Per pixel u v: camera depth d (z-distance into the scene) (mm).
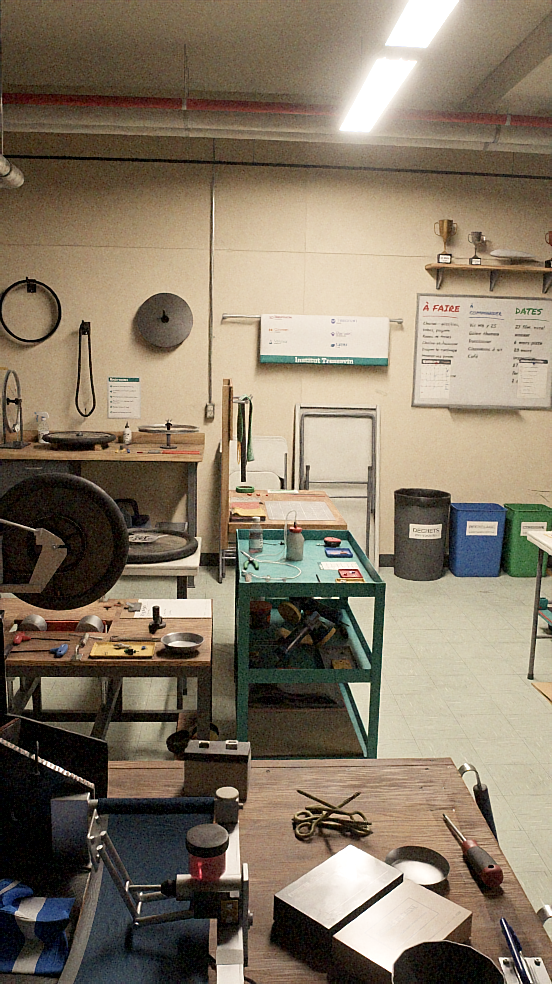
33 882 1080
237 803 1123
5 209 5574
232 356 5852
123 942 924
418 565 5811
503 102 4872
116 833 1091
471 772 3188
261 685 3297
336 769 1576
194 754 1451
